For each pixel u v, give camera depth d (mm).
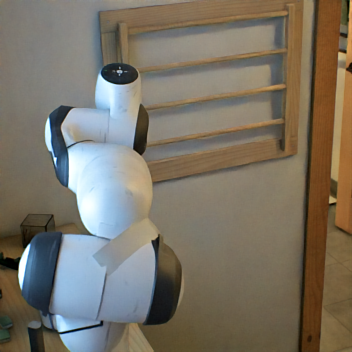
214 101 2239
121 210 912
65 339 959
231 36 2178
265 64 2262
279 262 2595
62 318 958
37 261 870
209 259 2463
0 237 2122
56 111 1222
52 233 907
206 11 2095
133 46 2065
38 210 2138
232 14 2131
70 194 2161
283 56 2278
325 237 2612
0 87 1956
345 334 3094
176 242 2381
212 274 2493
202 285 2493
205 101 2226
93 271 873
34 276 867
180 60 2140
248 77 2255
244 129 2274
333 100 2396
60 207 2164
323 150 2458
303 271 2648
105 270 875
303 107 2382
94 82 2058
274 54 2262
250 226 2480
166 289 890
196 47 2145
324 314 3238
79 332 948
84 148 1054
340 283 3475
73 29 1977
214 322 2578
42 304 882
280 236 2551
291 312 2713
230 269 2516
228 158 2317
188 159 2258
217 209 2398
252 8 2150
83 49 2009
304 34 2278
